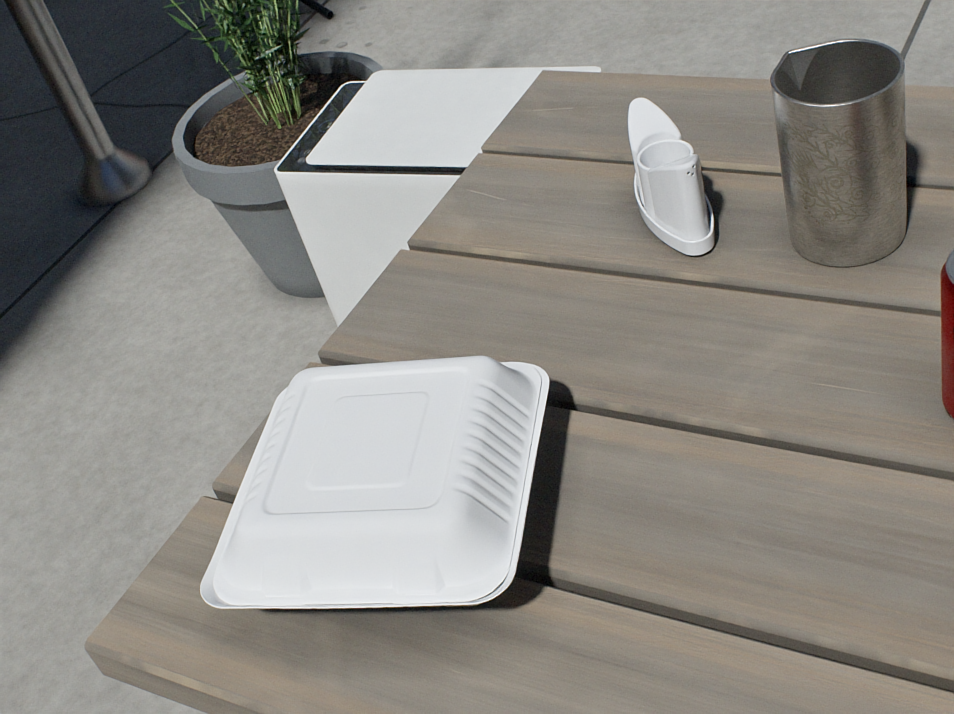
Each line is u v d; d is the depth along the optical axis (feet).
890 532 2.535
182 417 7.311
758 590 2.506
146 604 2.869
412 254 3.647
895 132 2.943
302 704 2.561
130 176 9.386
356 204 6.121
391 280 3.577
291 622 2.728
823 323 3.030
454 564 2.496
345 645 2.647
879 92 2.848
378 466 2.644
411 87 6.373
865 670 2.323
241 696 2.612
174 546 2.987
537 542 2.733
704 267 3.292
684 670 2.410
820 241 3.129
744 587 2.519
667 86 4.004
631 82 4.074
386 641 2.630
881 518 2.565
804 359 2.955
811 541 2.564
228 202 7.257
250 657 2.683
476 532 2.508
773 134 3.668
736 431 2.852
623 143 3.819
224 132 7.655
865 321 3.001
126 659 2.768
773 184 3.489
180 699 2.759
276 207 7.259
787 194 3.139
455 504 2.513
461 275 3.516
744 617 2.468
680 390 2.975
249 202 7.194
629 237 3.464
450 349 3.288
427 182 5.855
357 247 6.324
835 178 2.983
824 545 2.549
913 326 2.951
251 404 7.251
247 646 2.708
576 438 2.939
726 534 2.628
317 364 3.372
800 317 3.065
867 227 3.070
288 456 2.739
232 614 2.785
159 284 8.416
